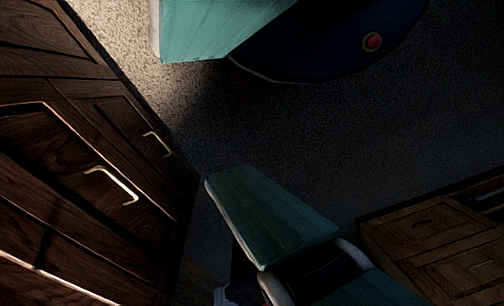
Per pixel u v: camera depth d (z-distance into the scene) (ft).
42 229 0.664
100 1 1.667
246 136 2.538
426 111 2.654
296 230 0.164
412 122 2.721
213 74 2.108
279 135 2.586
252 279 1.782
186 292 4.419
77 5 1.658
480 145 3.115
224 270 4.098
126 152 1.348
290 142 2.660
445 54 2.269
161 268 1.076
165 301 0.973
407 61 2.266
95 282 0.727
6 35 0.906
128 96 1.799
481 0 1.988
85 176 0.953
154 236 1.174
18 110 0.816
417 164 3.157
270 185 0.242
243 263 2.088
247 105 2.329
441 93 2.536
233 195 0.235
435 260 2.439
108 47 1.861
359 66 1.456
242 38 0.165
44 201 0.718
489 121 2.878
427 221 2.956
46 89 0.984
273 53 1.346
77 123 1.070
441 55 2.270
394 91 2.447
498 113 2.820
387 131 2.751
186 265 3.827
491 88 2.582
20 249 0.578
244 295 1.880
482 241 2.407
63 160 0.887
